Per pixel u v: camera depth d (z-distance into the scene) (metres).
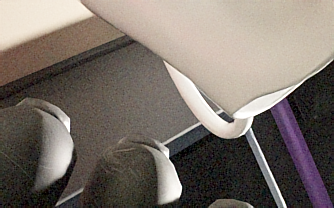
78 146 0.214
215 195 0.256
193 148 0.254
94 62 0.243
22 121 0.058
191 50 0.133
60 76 0.233
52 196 0.060
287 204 0.294
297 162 0.295
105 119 0.225
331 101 0.309
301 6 0.109
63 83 0.231
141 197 0.065
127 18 0.146
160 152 0.071
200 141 0.257
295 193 0.299
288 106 0.291
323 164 0.298
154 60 0.252
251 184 0.269
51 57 0.227
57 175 0.059
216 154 0.260
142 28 0.144
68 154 0.061
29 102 0.064
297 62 0.108
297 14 0.109
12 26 0.194
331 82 0.312
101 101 0.230
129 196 0.065
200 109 0.198
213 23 0.124
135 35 0.152
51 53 0.225
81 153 0.212
